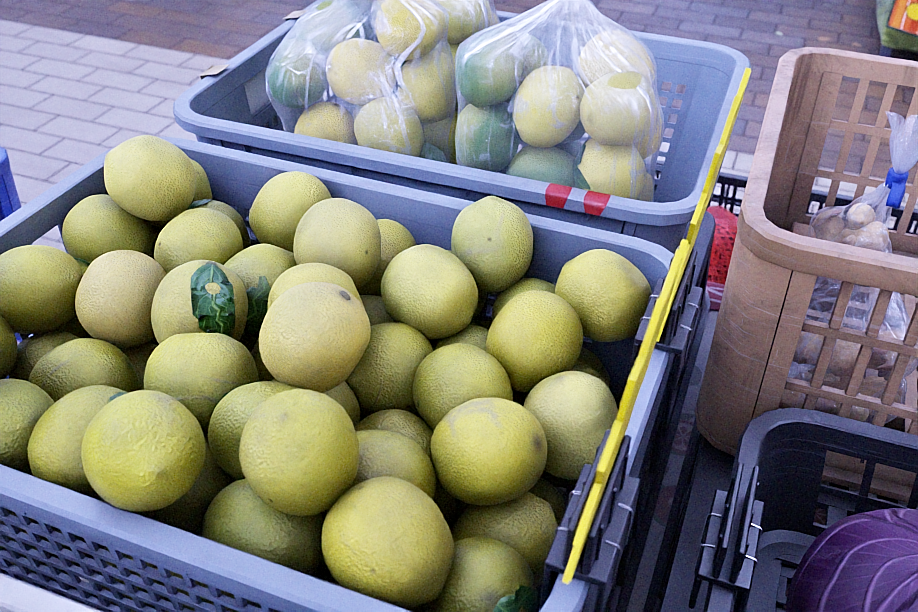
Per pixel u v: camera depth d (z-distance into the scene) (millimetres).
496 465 402
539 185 591
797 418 522
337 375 425
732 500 439
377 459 400
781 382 558
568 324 478
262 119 773
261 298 500
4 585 347
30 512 385
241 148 664
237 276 486
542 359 470
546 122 602
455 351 461
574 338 479
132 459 361
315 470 358
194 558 359
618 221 592
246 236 585
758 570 539
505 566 377
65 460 394
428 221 579
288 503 365
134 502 369
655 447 700
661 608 522
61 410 402
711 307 903
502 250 517
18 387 425
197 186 593
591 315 499
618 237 545
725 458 615
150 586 415
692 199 581
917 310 511
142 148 538
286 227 558
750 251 530
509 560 381
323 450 360
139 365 502
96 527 371
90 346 466
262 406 371
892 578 410
